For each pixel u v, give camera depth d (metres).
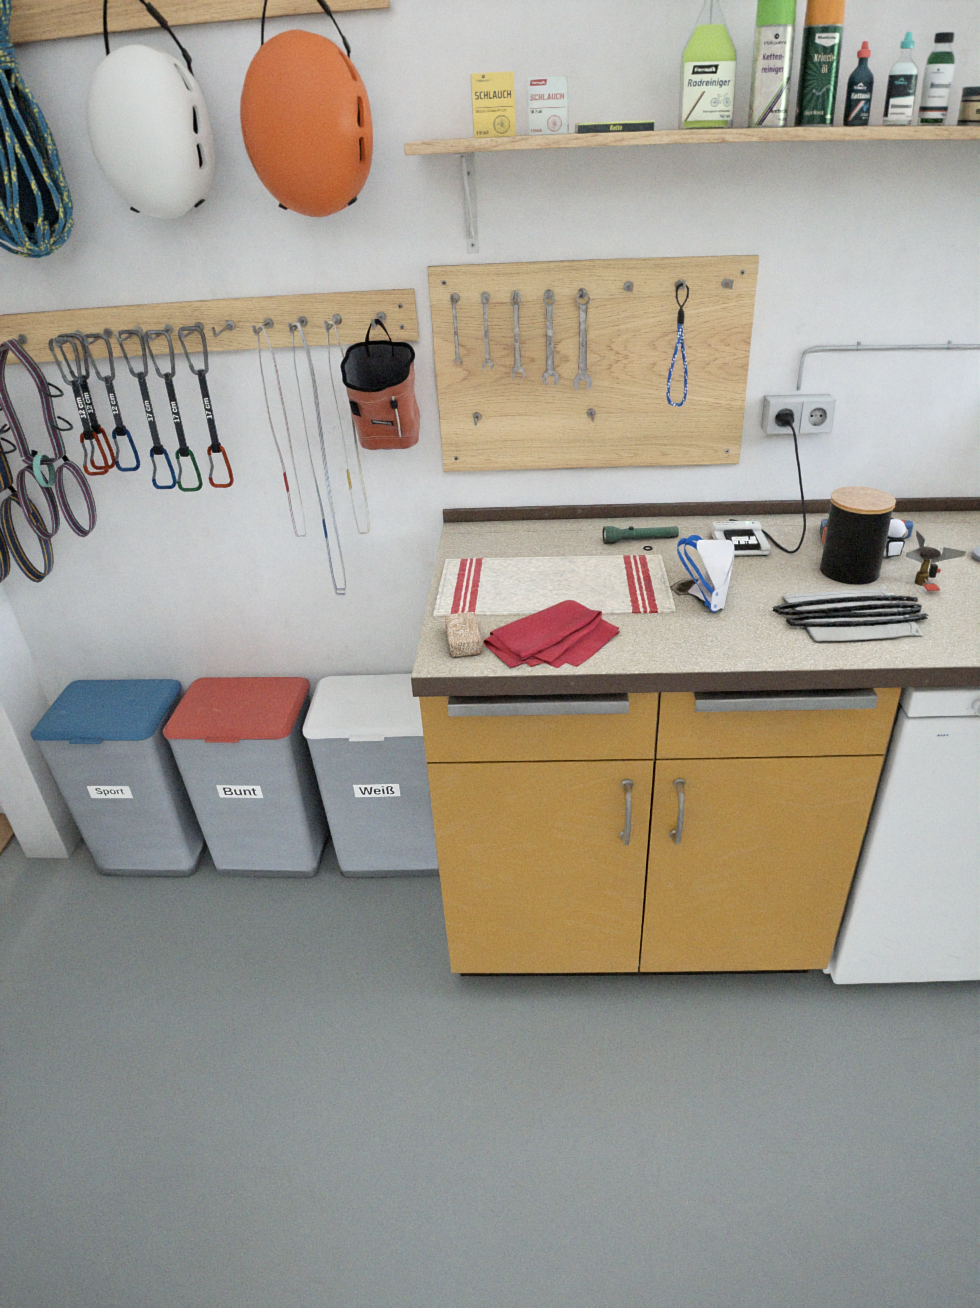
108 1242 1.501
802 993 1.890
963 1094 1.666
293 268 1.666
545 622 1.503
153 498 1.940
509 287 1.660
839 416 1.790
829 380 1.750
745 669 1.388
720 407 1.773
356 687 2.108
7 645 2.090
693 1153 1.604
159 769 2.067
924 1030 1.793
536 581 1.669
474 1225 1.513
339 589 1.970
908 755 1.480
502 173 1.565
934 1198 1.503
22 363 1.688
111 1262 1.472
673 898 1.712
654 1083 1.730
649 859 1.654
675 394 1.762
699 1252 1.455
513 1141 1.642
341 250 1.646
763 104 1.373
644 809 1.585
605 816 1.597
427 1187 1.574
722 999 1.889
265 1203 1.557
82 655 2.181
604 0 1.411
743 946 1.786
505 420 1.804
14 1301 1.415
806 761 1.512
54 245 1.558
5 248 1.552
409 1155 1.627
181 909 2.177
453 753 1.527
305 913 2.152
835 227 1.593
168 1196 1.571
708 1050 1.786
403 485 1.906
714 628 1.500
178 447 1.873
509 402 1.783
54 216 1.525
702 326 1.687
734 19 1.419
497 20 1.433
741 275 1.632
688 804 1.575
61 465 1.818
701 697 1.414
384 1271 1.452
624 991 1.920
